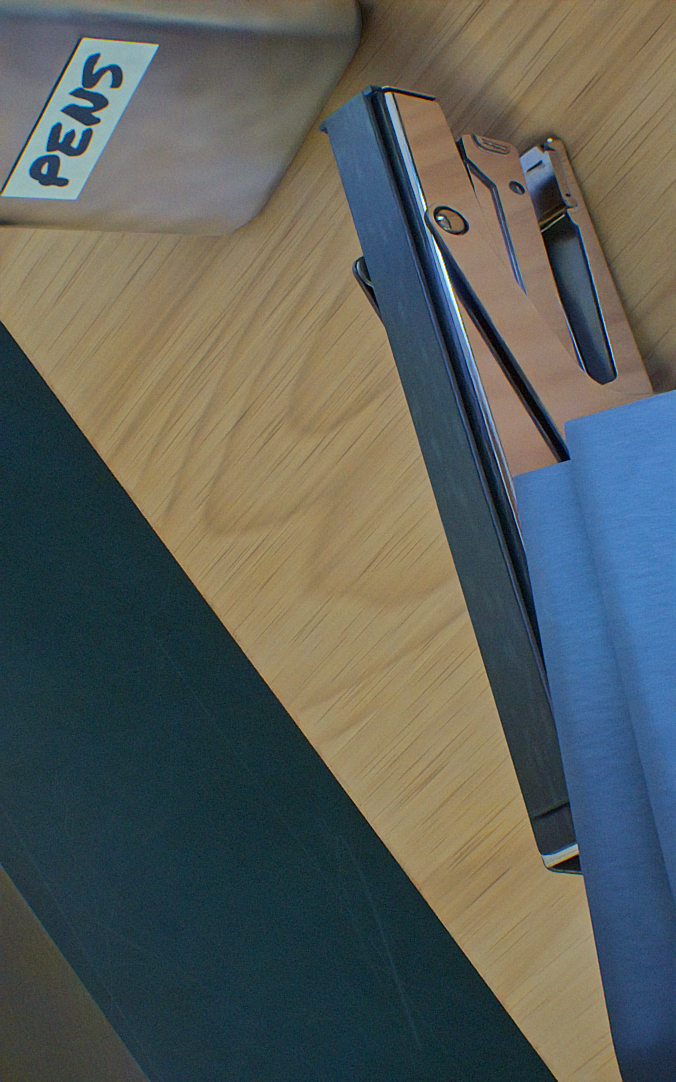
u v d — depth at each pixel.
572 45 0.504
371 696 0.552
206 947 0.581
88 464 0.693
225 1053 0.561
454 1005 0.600
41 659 0.629
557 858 0.424
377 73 0.541
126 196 0.540
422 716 0.542
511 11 0.515
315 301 0.558
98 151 0.526
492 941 0.531
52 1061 0.092
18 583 0.646
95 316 0.609
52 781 0.600
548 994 0.521
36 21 0.495
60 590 0.651
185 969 0.574
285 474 0.567
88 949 0.566
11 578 0.647
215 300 0.580
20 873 0.575
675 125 0.488
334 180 0.552
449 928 0.540
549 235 0.506
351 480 0.553
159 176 0.540
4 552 0.653
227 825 0.613
